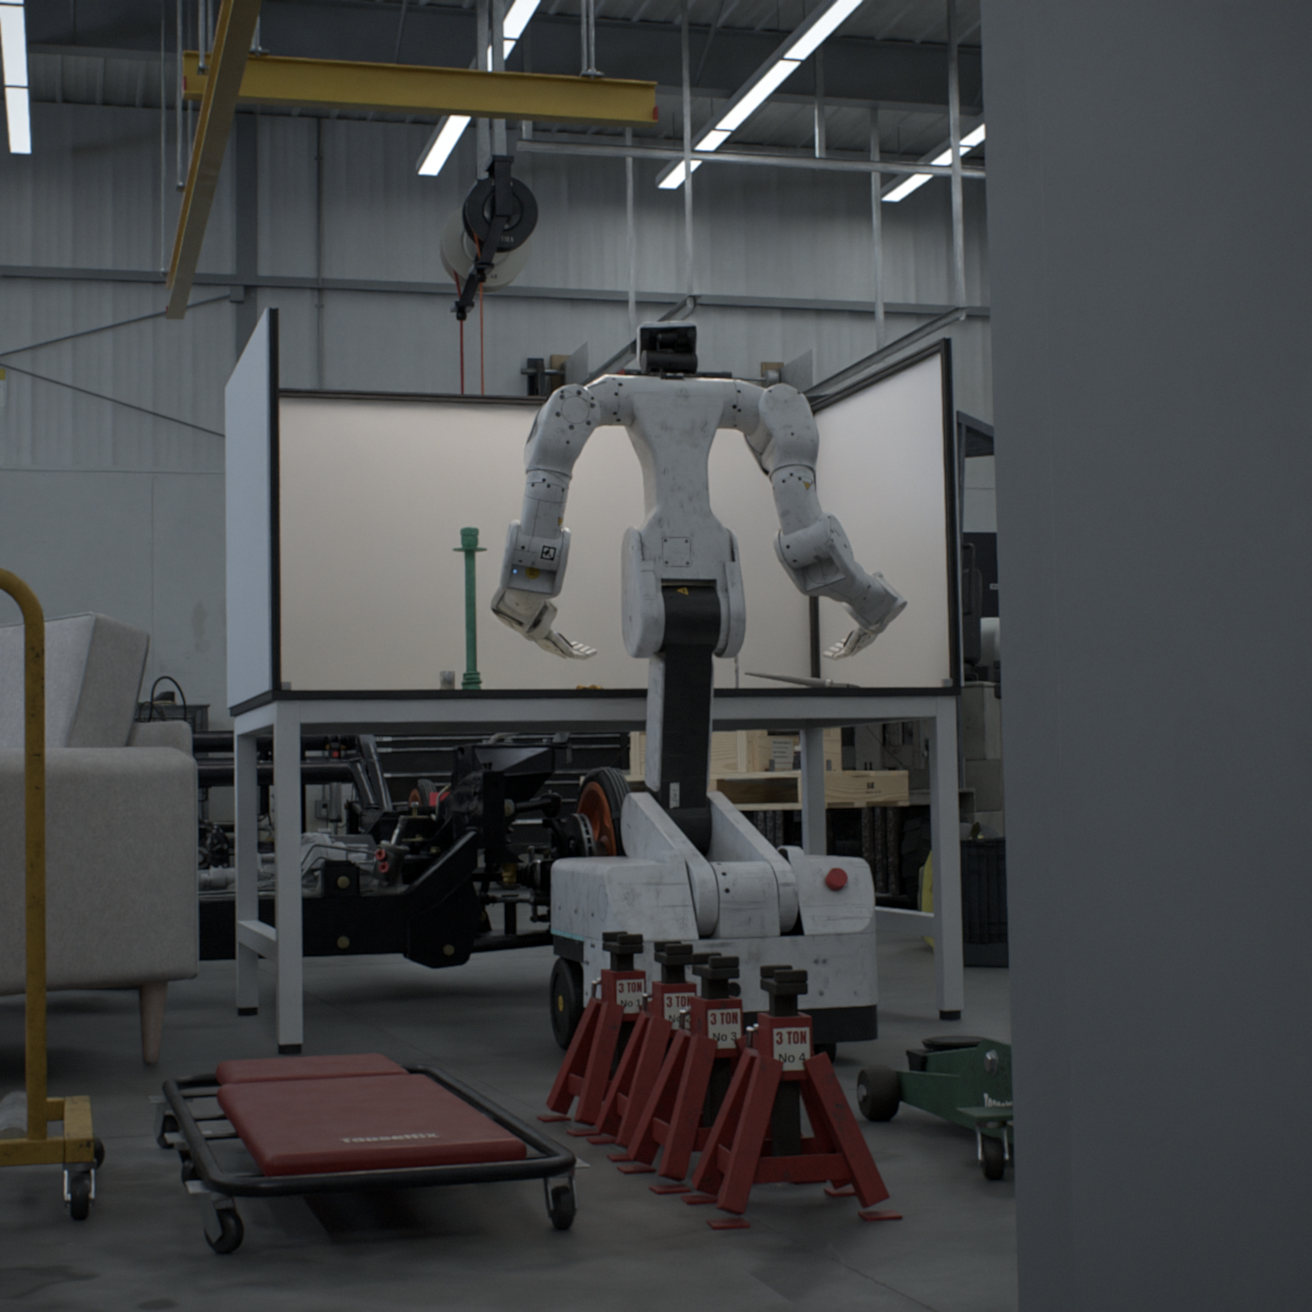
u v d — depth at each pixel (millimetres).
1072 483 651
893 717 4770
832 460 5557
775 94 11769
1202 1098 581
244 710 4897
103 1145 3227
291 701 4394
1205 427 580
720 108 13141
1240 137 564
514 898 5694
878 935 7532
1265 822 553
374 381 13096
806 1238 2467
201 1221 2630
